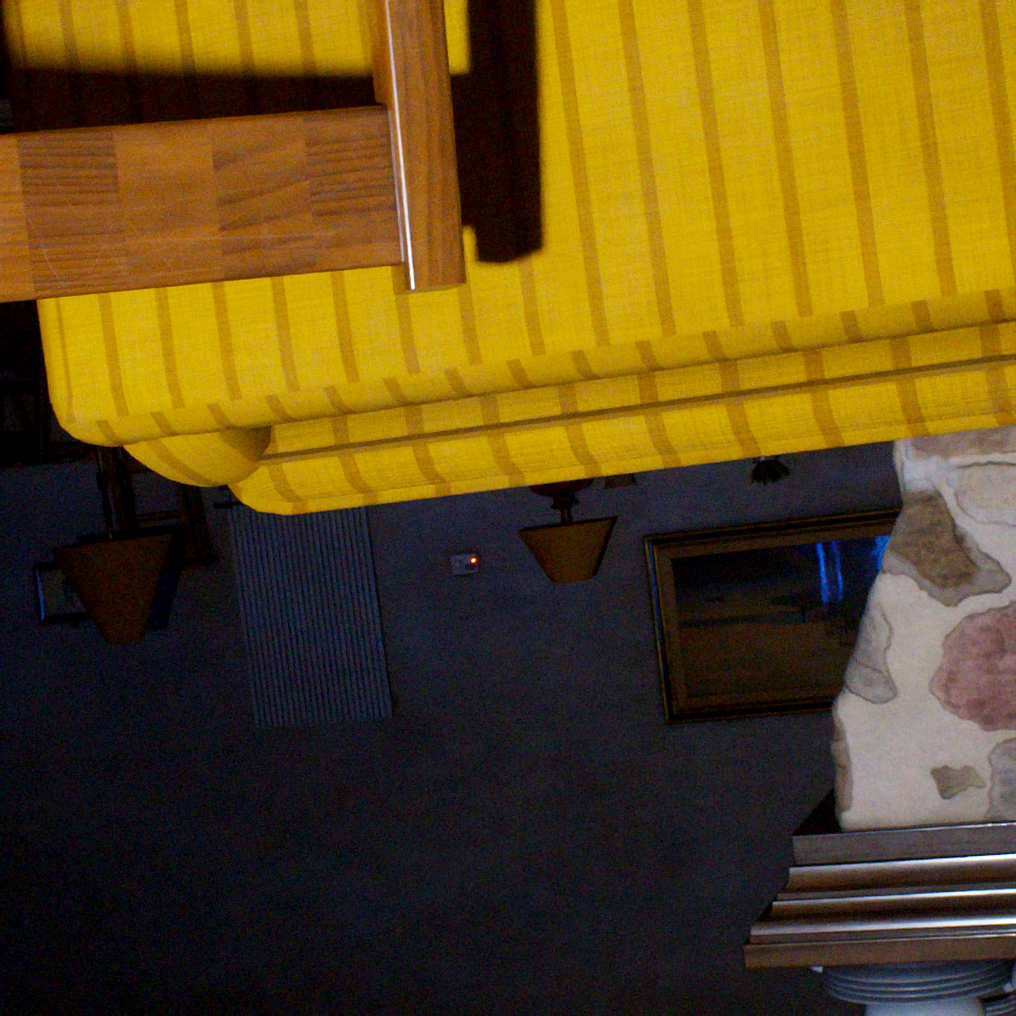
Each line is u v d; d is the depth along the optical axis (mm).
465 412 1168
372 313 1096
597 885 8874
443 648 9036
